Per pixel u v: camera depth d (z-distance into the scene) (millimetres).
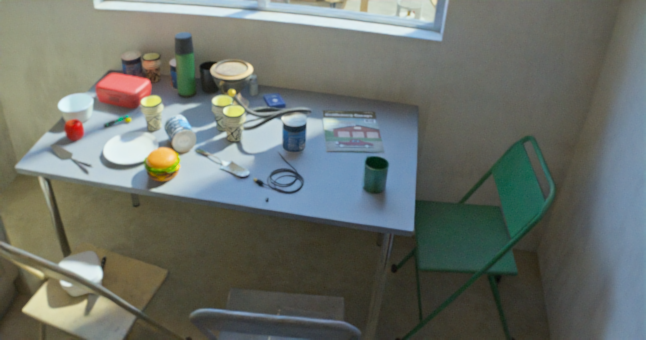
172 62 2284
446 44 2158
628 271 1621
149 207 2827
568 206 2313
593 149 2093
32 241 2570
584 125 2230
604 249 1848
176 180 1833
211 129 2087
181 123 1950
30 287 2337
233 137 2009
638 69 1717
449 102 2305
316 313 1757
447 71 2225
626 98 1806
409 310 2372
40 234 2614
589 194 2078
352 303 2393
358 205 1775
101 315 1720
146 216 2771
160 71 2462
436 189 2575
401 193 1833
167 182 1822
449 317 2345
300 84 2382
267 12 2291
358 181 1874
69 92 2618
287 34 2256
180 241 2644
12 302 2256
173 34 2341
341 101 2297
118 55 2448
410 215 1747
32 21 2411
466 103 2292
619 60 1894
